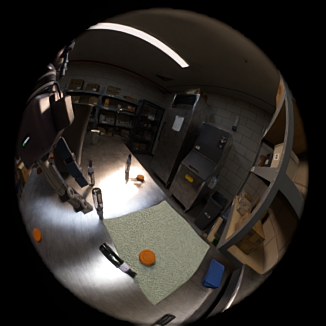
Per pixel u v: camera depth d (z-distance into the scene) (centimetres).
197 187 135.9
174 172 194.7
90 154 49.5
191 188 144.2
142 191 41.2
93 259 10.6
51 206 12.4
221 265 15.2
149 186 46.4
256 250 18.1
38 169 13.5
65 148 9.9
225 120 161.1
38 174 13.5
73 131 23.6
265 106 68.8
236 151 149.2
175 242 23.9
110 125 260.4
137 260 15.8
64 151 10.0
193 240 25.8
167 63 122.7
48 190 14.8
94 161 45.3
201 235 28.4
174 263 17.3
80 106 20.9
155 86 274.2
